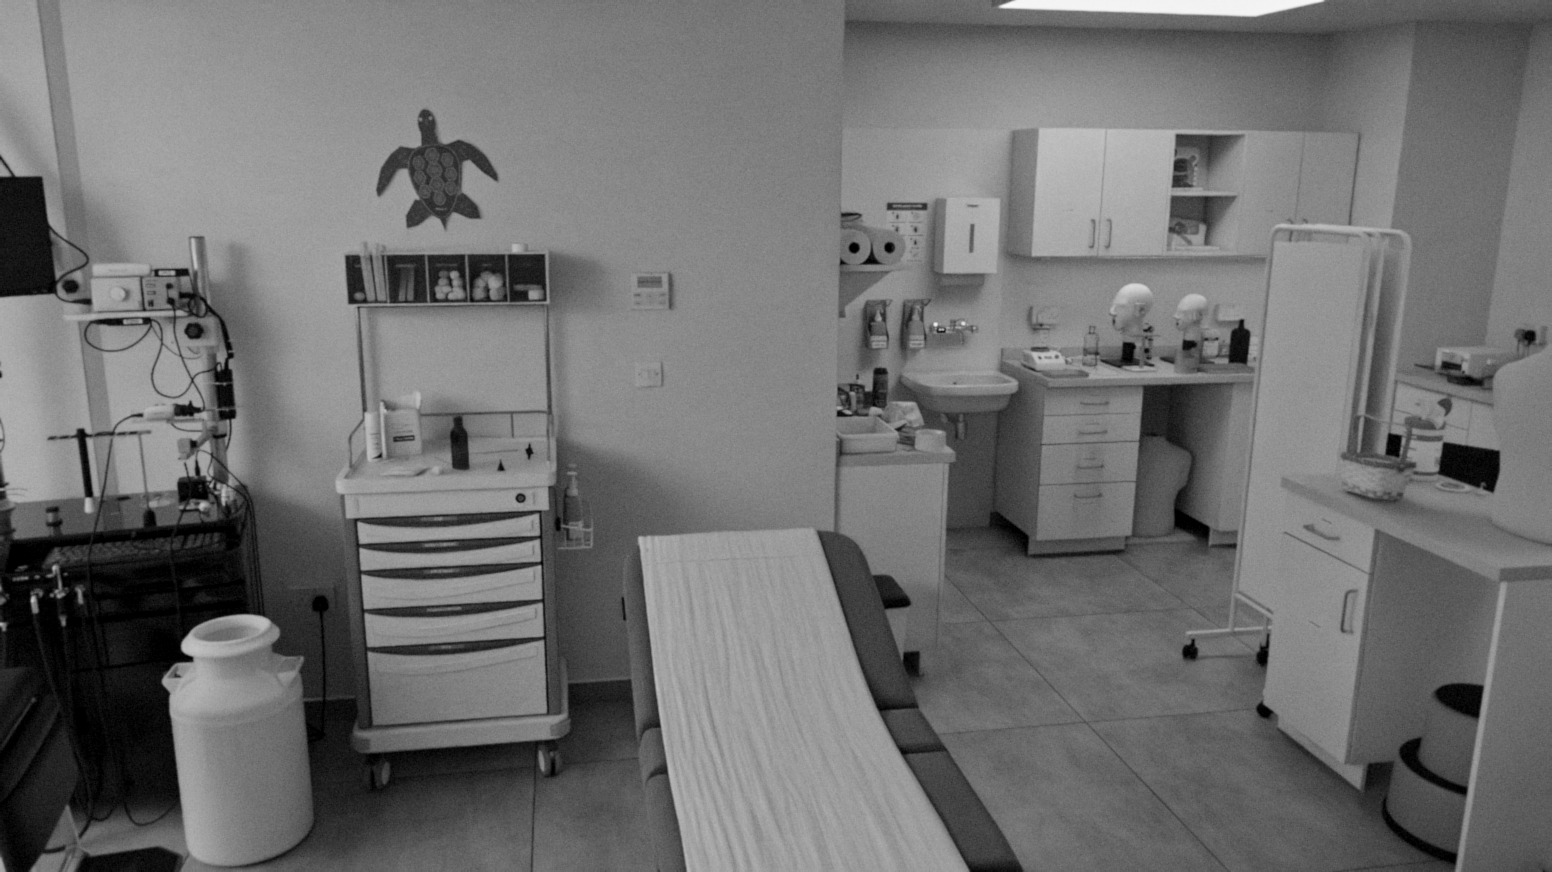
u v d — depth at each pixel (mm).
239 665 3066
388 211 3626
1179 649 4598
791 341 3945
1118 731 3919
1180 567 5556
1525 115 5483
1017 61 5658
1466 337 5743
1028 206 5571
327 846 3223
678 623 2880
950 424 6007
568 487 3663
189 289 3575
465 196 3650
